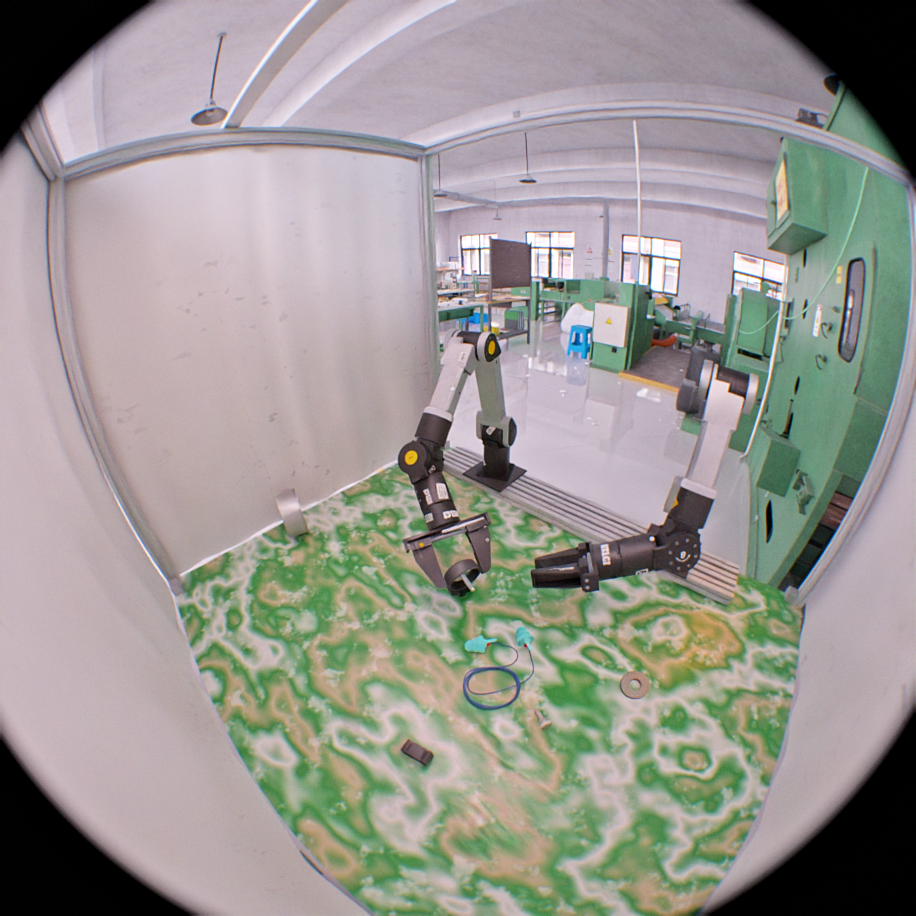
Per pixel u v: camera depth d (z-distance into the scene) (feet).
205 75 4.624
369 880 0.571
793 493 3.332
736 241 20.749
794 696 2.144
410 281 2.941
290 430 2.587
